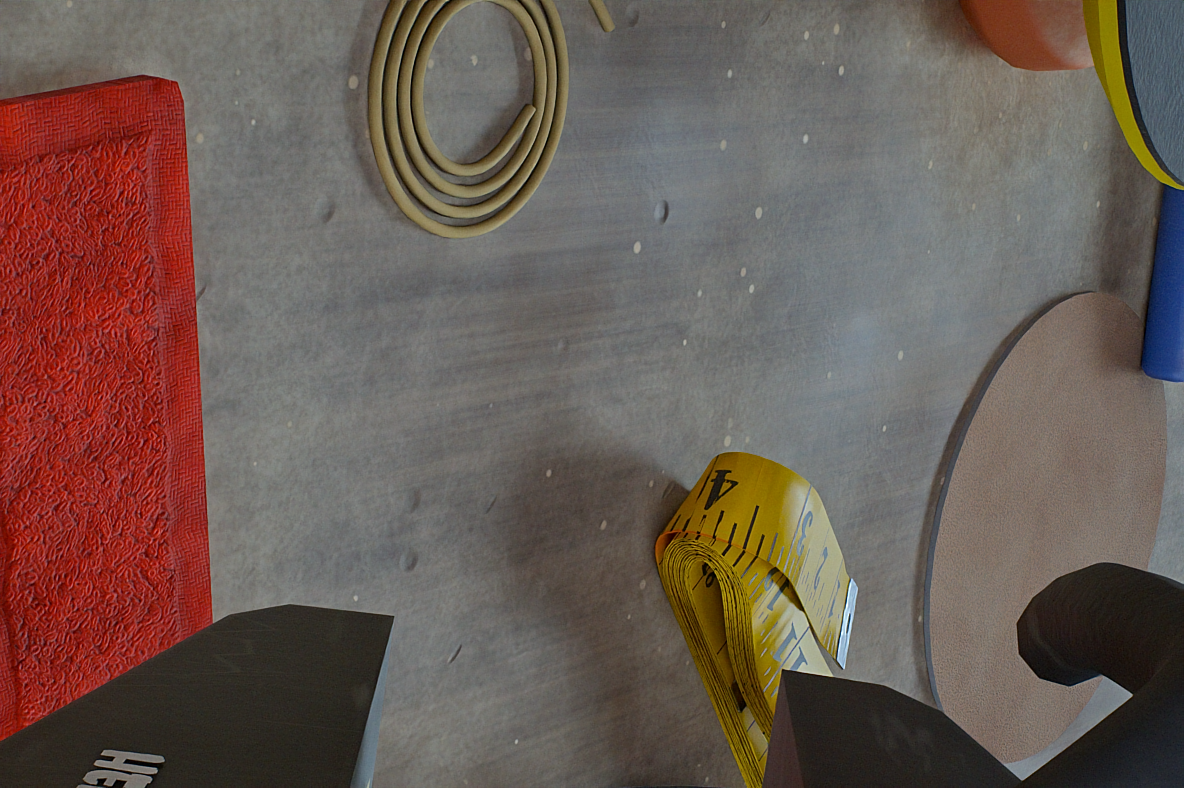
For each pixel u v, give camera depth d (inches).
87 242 14.49
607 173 18.52
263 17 15.47
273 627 9.15
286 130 15.81
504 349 17.96
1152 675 3.08
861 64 20.99
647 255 19.12
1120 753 2.82
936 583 23.69
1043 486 25.08
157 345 15.07
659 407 19.64
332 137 16.15
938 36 21.89
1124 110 20.41
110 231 14.61
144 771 7.76
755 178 20.08
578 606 19.30
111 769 7.77
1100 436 25.90
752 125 19.90
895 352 22.39
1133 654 3.15
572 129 18.09
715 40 19.28
